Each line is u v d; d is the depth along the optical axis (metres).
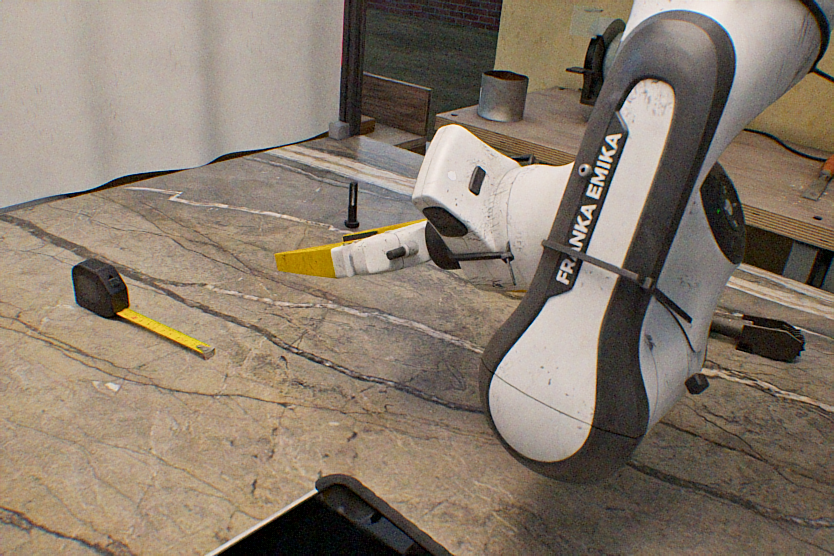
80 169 0.947
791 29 0.324
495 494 0.510
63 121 0.906
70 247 0.805
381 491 0.503
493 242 0.456
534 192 0.445
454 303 0.764
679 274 0.404
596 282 0.345
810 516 0.512
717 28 0.317
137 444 0.523
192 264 0.793
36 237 0.820
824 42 0.345
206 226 0.889
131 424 0.542
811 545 0.486
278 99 1.180
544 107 1.609
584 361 0.348
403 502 0.495
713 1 0.324
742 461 0.565
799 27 0.326
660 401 0.383
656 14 0.335
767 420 0.618
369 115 2.119
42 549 0.429
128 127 1.002
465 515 0.489
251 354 0.644
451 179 0.445
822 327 0.787
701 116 0.315
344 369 0.636
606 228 0.341
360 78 1.263
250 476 0.505
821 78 1.478
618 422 0.348
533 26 1.866
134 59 0.966
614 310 0.340
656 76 0.323
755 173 1.283
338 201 1.005
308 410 0.579
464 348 0.685
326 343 0.671
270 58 1.137
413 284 0.796
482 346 0.691
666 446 0.575
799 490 0.538
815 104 1.503
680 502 0.517
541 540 0.474
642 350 0.359
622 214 0.336
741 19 0.319
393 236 0.499
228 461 0.516
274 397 0.590
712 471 0.551
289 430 0.554
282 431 0.552
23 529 0.441
